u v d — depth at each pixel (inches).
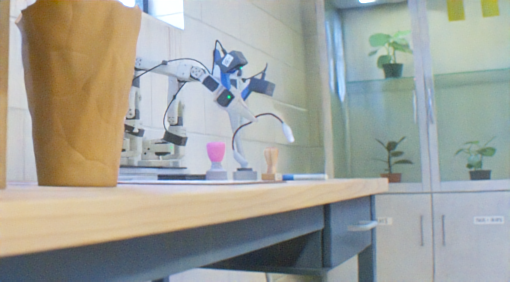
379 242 105.06
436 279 98.38
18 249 14.65
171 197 21.12
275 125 115.31
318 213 42.24
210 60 92.95
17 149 55.79
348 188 43.97
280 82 120.44
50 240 15.65
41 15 30.67
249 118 53.95
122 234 18.39
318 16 118.17
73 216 16.53
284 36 125.88
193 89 86.98
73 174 29.64
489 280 93.37
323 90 115.45
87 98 29.84
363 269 57.48
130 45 31.48
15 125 55.93
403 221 103.34
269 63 115.93
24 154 56.49
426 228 100.90
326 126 114.05
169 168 63.95
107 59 30.21
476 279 94.61
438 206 100.39
